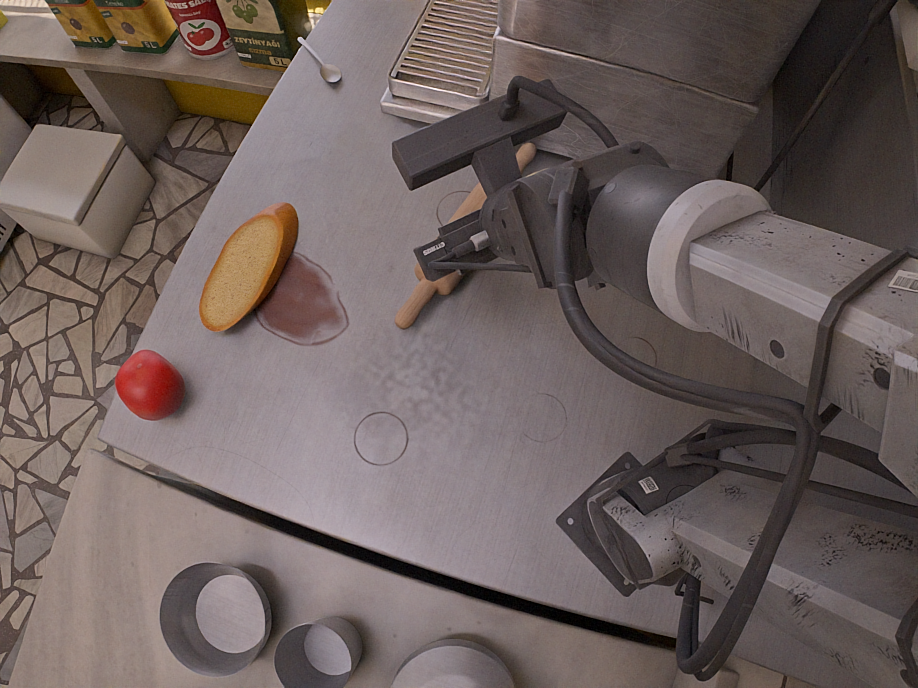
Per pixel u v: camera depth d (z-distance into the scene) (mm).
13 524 1270
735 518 261
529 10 421
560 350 521
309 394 505
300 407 501
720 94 441
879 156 361
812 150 488
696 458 320
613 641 452
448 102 570
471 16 626
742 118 450
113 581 462
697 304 193
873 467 200
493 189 384
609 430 496
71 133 1415
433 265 381
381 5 679
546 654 449
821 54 499
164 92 1610
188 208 1595
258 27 1015
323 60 645
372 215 568
